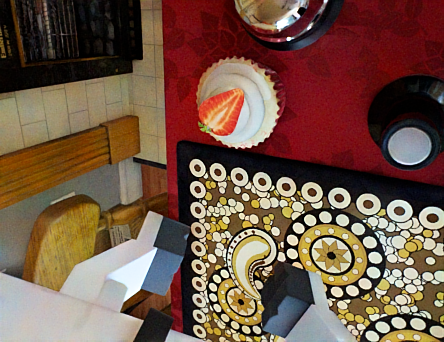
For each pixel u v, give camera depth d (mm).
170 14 317
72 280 83
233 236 359
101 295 82
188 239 388
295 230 324
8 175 909
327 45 265
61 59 1041
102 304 81
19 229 1017
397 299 300
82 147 1106
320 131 288
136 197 1435
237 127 255
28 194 973
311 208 310
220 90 250
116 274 91
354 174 283
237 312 390
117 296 84
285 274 119
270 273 352
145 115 1278
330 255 316
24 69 894
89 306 71
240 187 336
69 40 1035
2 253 986
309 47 272
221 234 365
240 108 246
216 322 410
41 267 401
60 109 1044
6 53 822
